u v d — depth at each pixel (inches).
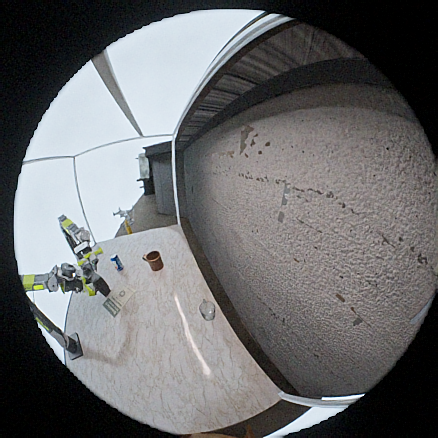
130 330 12.85
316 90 7.36
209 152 44.34
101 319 11.70
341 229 11.40
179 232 44.01
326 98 7.03
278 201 20.15
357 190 8.52
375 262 7.28
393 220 5.11
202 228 75.77
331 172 10.97
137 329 13.58
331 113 7.74
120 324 12.98
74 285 7.70
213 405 4.46
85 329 7.44
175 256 32.73
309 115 10.38
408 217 3.31
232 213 35.96
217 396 6.08
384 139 3.70
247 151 24.30
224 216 41.47
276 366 24.58
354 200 9.11
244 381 8.59
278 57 4.30
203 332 16.12
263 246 25.71
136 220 124.78
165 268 28.36
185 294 22.73
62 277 5.61
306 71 5.06
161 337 13.77
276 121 15.45
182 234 42.97
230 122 26.91
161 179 121.18
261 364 27.29
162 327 15.49
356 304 8.74
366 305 7.37
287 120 13.68
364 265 8.60
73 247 15.34
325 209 12.99
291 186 16.91
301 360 15.75
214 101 17.52
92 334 7.71
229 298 54.30
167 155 106.90
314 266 15.52
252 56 4.93
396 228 4.83
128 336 11.65
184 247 36.63
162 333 14.48
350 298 9.76
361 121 5.09
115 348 8.33
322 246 14.17
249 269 32.98
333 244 12.61
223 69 12.05
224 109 21.28
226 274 50.95
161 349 11.81
